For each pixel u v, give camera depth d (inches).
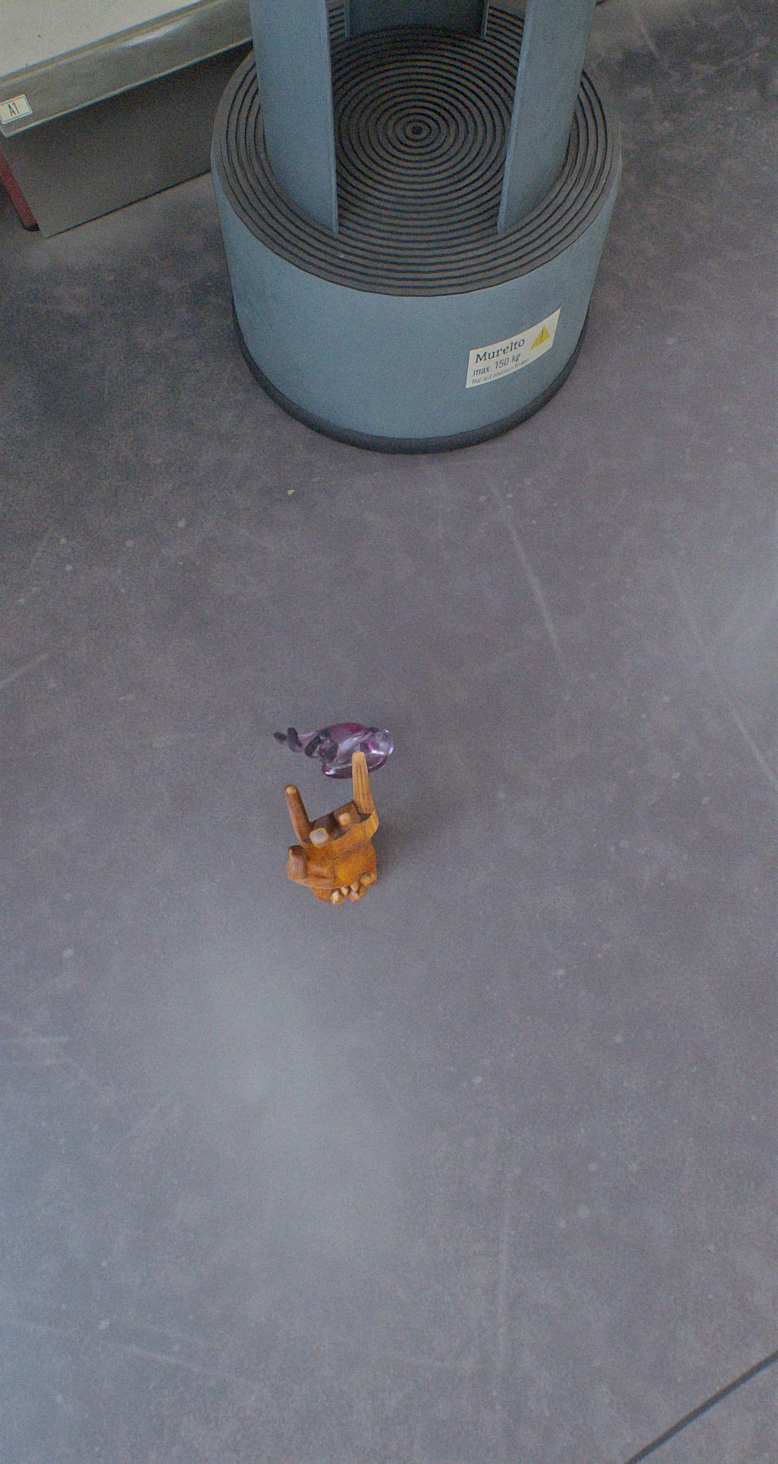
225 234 30.12
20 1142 27.21
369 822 23.53
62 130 34.76
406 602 33.05
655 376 36.33
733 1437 24.90
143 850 30.09
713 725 31.54
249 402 35.90
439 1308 25.83
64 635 32.61
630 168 39.92
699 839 30.23
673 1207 26.67
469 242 27.71
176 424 35.56
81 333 36.99
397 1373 25.33
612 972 28.84
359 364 30.28
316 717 31.61
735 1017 28.40
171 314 37.31
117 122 35.60
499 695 31.89
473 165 28.66
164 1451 24.77
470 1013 28.43
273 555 33.67
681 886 29.73
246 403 35.88
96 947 29.07
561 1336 25.62
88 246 38.46
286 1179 26.89
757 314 37.34
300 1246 26.32
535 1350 25.51
